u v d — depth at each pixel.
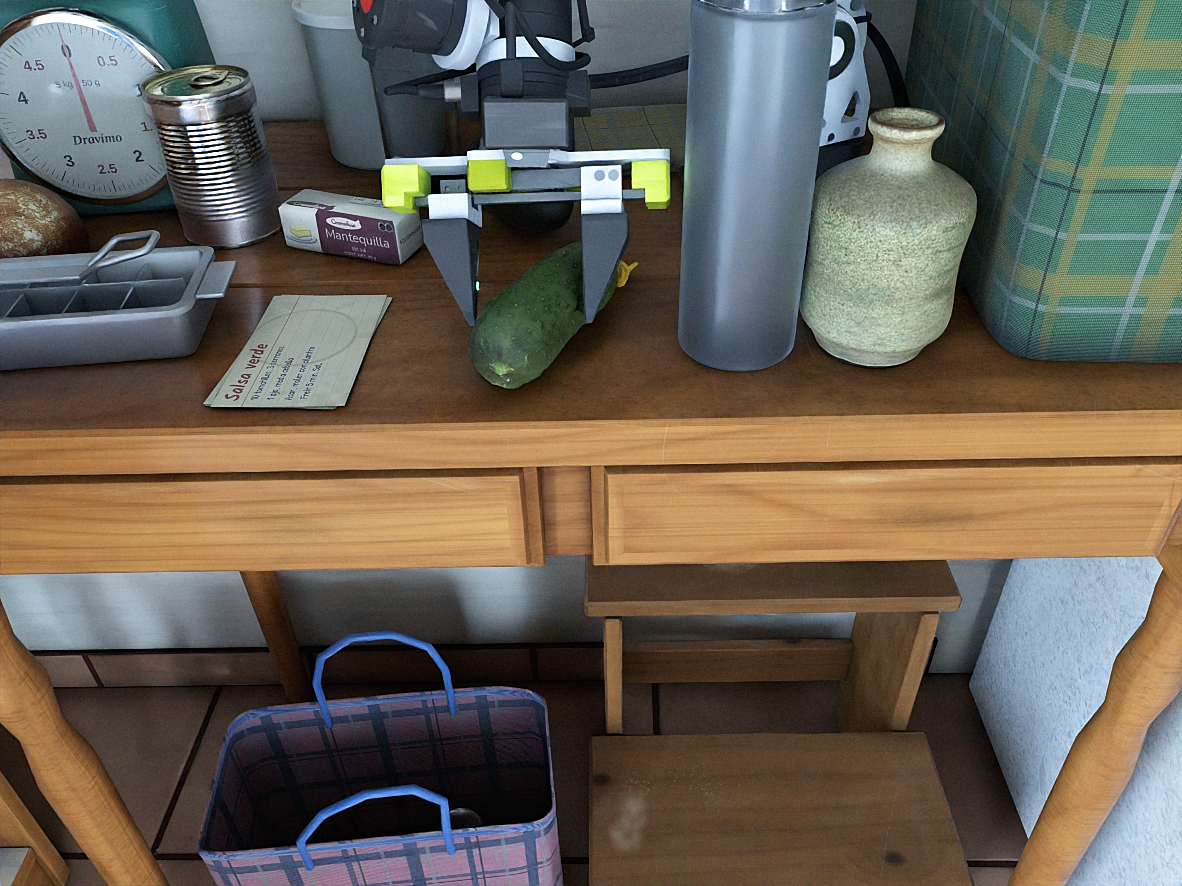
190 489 0.555
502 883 0.993
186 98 0.625
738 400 0.525
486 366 0.515
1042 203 0.495
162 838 1.269
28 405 0.538
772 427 0.513
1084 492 0.555
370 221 0.647
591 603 0.997
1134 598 0.946
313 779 1.124
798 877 0.981
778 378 0.541
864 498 0.558
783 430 0.514
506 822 1.222
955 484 0.552
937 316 0.521
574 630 1.394
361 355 0.567
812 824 1.027
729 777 1.075
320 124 0.900
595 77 0.575
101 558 0.590
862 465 0.546
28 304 0.579
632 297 0.620
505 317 0.513
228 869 0.925
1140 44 0.435
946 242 0.489
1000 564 1.309
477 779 1.160
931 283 0.505
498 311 0.515
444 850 0.941
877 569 1.025
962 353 0.558
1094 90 0.452
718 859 0.999
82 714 1.430
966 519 0.569
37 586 1.338
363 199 0.671
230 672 1.441
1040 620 1.152
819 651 1.285
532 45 0.479
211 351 0.579
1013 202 0.521
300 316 0.606
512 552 0.586
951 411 0.512
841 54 0.606
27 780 1.343
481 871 0.974
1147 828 0.930
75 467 0.531
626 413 0.518
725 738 1.116
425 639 1.407
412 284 0.642
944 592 0.996
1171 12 0.427
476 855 0.953
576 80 0.528
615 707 1.096
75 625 1.389
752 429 0.514
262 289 0.641
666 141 0.827
